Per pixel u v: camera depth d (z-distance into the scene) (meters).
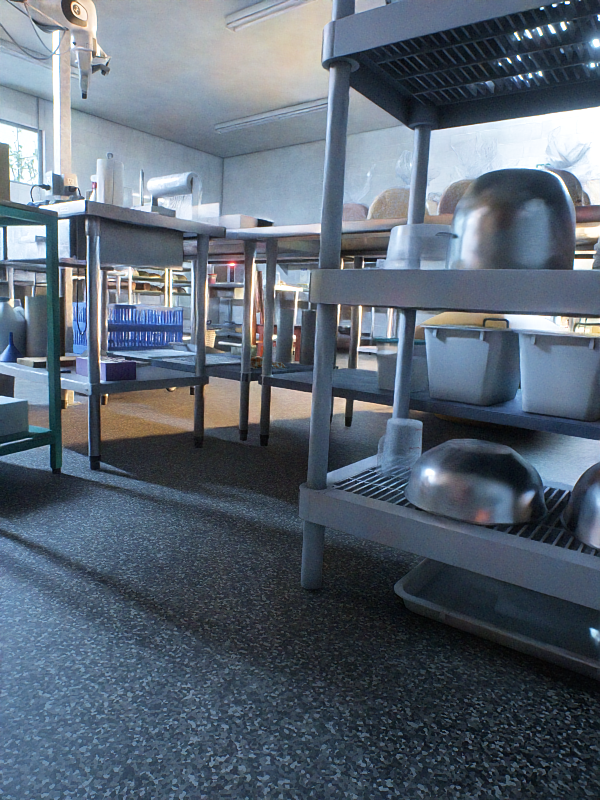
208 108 7.762
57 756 0.710
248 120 8.016
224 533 1.445
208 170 10.104
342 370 2.726
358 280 1.017
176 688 0.851
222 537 1.419
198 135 9.030
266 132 8.703
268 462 2.133
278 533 1.463
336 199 1.053
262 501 1.699
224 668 0.904
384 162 8.282
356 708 0.828
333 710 0.821
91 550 1.305
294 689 0.863
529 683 0.904
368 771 0.713
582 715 0.834
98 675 0.870
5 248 2.132
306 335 2.849
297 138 8.930
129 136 8.788
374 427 2.892
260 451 2.290
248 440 2.469
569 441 2.792
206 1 5.006
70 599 1.087
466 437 2.763
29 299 2.500
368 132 8.401
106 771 0.692
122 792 0.663
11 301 2.814
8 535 1.362
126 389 1.967
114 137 8.593
